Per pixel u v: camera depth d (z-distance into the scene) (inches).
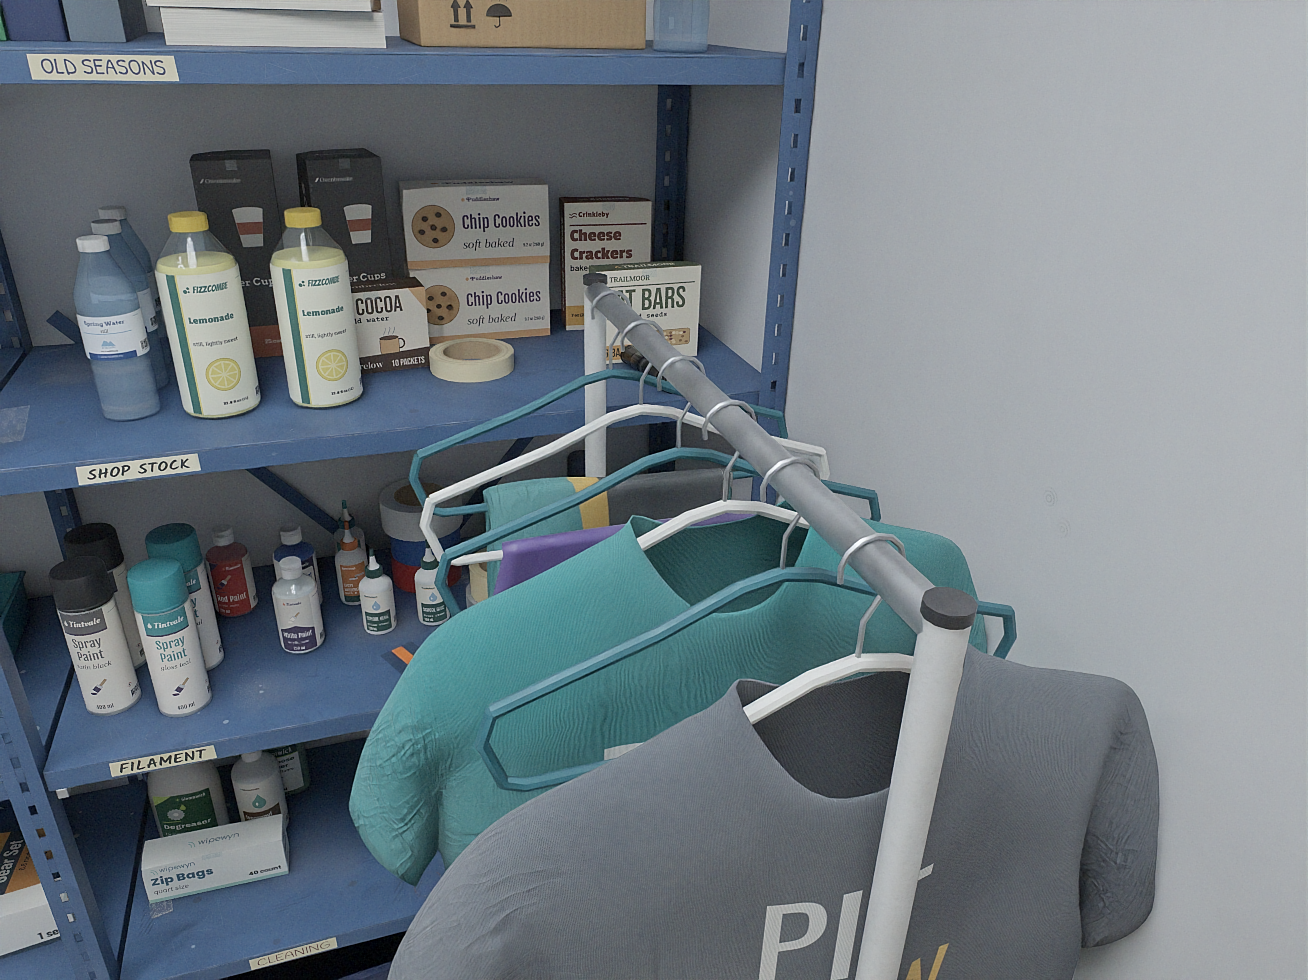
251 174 47.70
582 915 21.59
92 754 46.49
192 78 35.23
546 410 45.98
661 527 29.03
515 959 21.31
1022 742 24.31
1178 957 29.04
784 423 43.57
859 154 40.33
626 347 51.60
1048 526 32.14
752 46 48.51
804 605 30.62
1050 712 24.58
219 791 60.92
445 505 57.81
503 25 41.71
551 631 28.31
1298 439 23.32
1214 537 25.96
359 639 55.34
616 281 50.21
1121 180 27.44
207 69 35.26
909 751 20.00
